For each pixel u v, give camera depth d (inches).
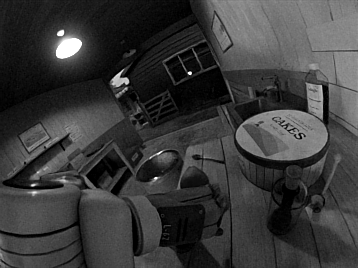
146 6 42.78
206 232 3.53
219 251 6.49
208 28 52.68
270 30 11.48
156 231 2.63
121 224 2.09
